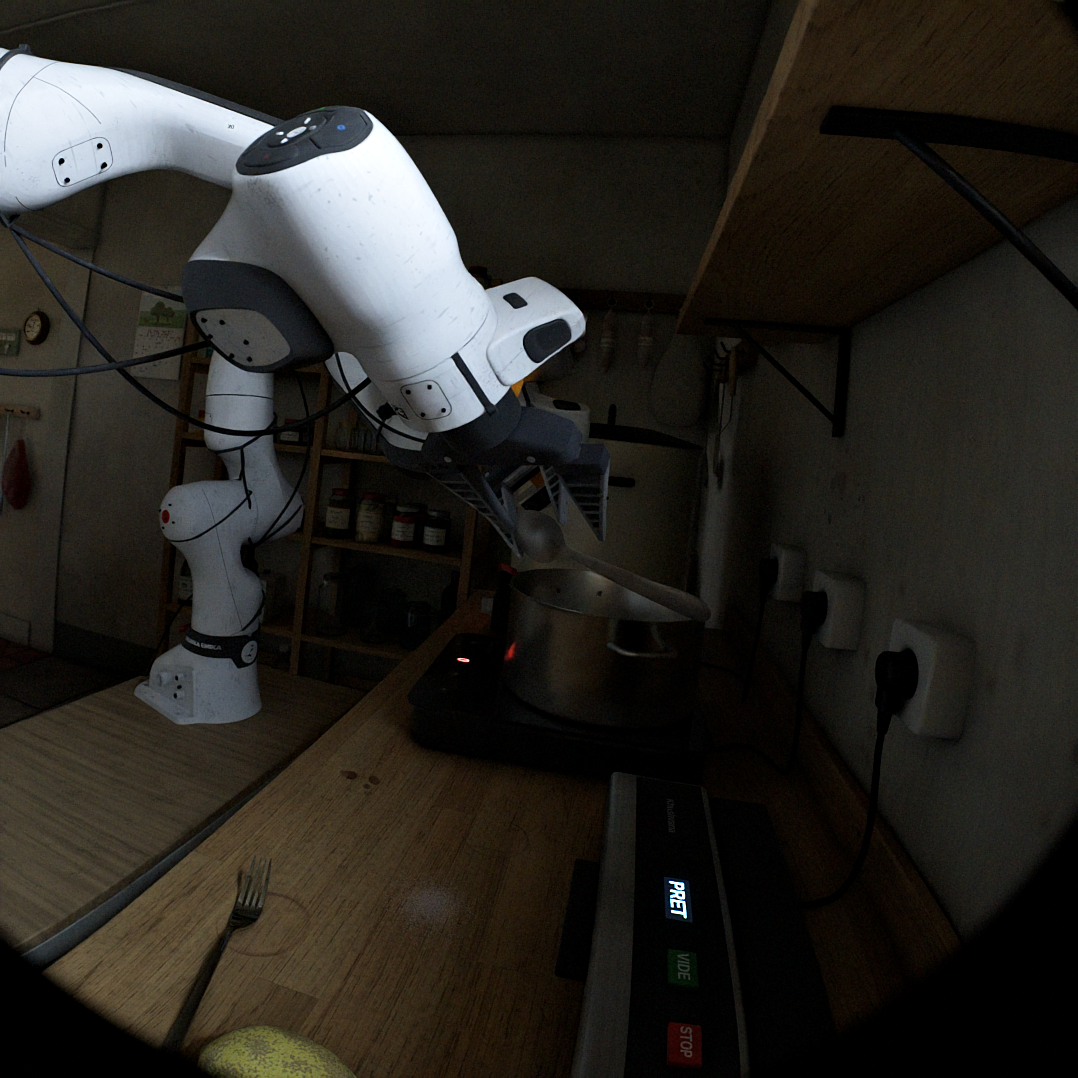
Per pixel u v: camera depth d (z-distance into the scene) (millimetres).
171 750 841
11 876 522
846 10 237
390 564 2396
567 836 569
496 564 2308
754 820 512
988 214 299
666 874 418
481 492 491
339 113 289
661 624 689
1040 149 298
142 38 1871
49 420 2785
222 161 417
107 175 411
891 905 435
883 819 524
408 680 919
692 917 373
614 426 1126
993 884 331
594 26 1674
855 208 433
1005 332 436
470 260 2388
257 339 342
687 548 1131
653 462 1060
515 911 459
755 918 384
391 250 294
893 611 585
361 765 663
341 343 346
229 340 357
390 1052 314
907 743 510
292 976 366
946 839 411
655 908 381
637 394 2228
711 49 1703
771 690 920
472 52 1864
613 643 680
